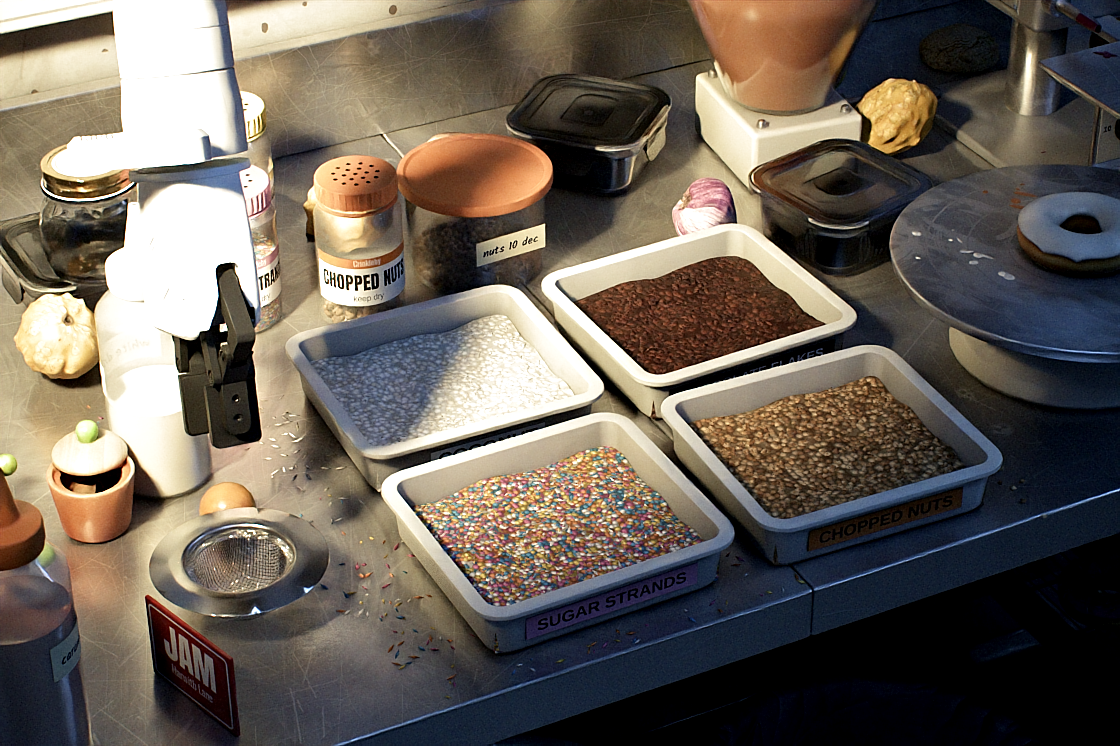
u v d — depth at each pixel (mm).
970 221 1853
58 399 1806
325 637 1575
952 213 1863
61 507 1643
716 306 1872
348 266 1846
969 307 1750
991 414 1785
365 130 2142
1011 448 1749
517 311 1840
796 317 1855
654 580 1582
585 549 1618
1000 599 2310
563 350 1781
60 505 1642
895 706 2285
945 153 2120
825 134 2054
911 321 1892
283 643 1570
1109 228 1789
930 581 1663
